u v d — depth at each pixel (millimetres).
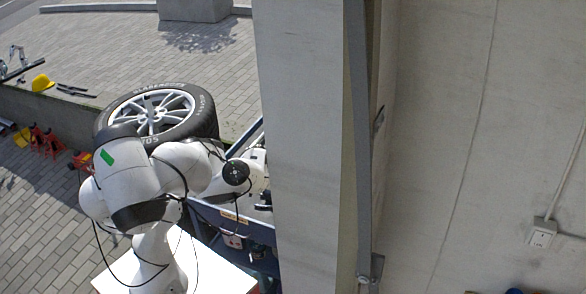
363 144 713
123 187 700
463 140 902
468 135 888
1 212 2723
